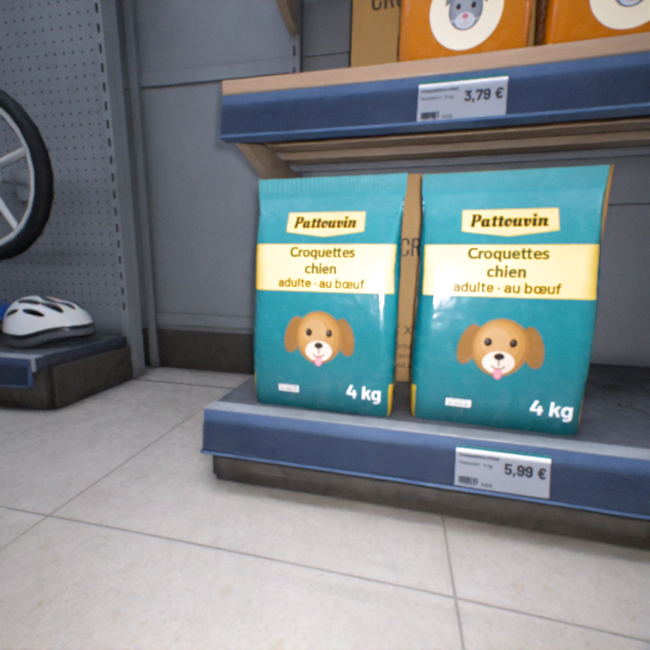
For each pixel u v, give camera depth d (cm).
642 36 46.7
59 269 123.8
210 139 116.9
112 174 111.6
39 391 93.5
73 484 63.3
